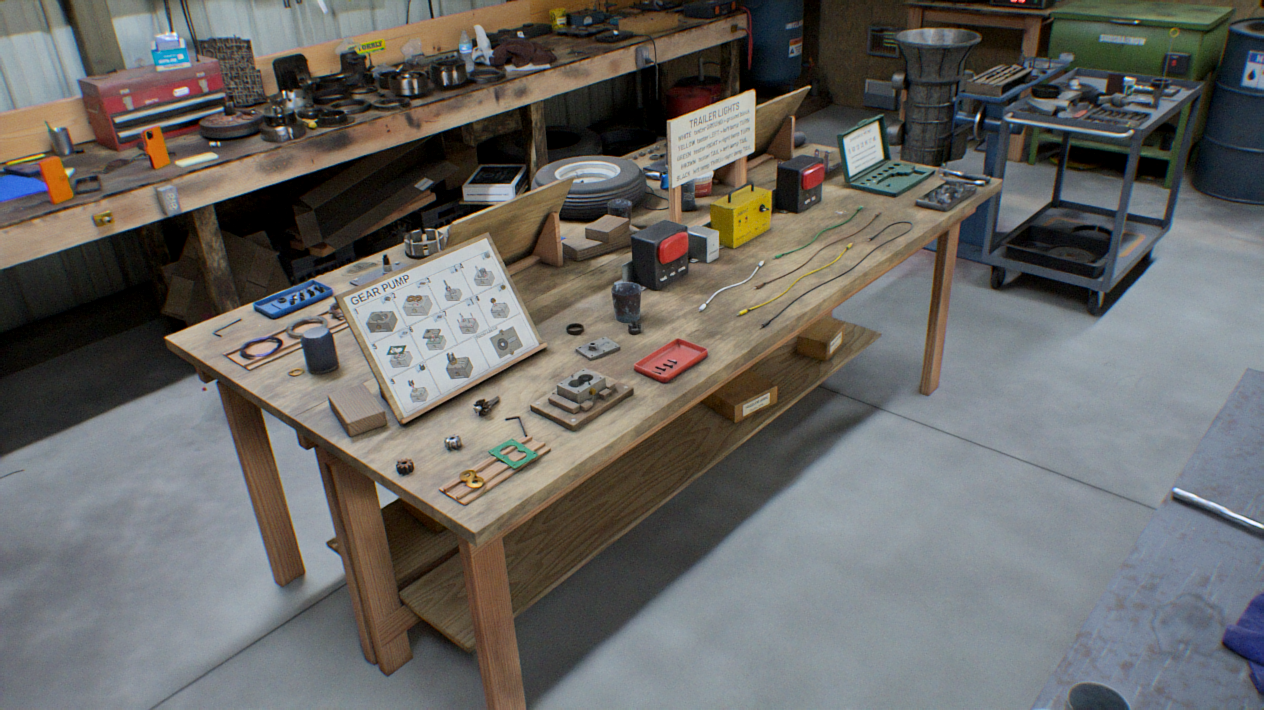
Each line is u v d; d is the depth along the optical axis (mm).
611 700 2528
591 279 2795
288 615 2865
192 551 3146
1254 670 1438
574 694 2551
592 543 2749
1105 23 5378
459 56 5130
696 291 2689
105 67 4136
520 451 2040
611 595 2868
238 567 3065
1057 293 4440
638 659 2646
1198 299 4317
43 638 2834
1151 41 5259
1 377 4246
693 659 2636
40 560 3145
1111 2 5683
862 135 3407
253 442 2745
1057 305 4336
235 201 4782
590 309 2625
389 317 2196
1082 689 1316
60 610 2934
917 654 2611
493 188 5017
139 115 3997
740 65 7458
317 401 2274
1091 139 5756
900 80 4729
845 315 4357
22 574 3089
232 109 4103
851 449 3453
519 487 1940
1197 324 4119
